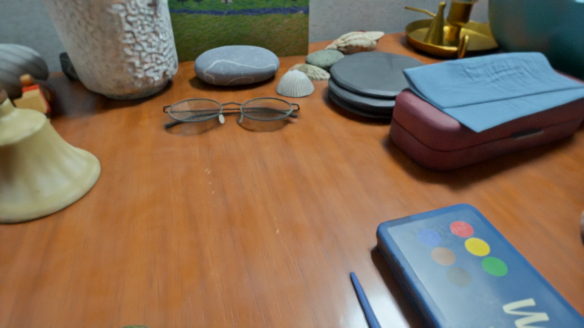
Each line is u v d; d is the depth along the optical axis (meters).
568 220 0.233
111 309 0.188
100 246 0.221
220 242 0.222
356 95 0.330
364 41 0.439
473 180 0.265
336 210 0.242
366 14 0.516
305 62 0.425
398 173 0.272
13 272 0.206
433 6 0.539
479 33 0.508
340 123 0.330
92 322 0.182
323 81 0.401
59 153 0.250
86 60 0.329
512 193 0.254
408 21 0.542
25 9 0.398
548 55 0.328
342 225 0.232
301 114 0.344
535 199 0.249
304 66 0.406
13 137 0.223
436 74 0.280
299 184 0.264
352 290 0.195
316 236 0.225
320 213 0.240
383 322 0.180
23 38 0.414
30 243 0.223
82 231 0.230
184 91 0.385
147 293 0.195
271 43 0.448
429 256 0.190
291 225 0.232
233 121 0.335
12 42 0.414
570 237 0.222
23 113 0.236
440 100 0.266
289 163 0.284
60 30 0.318
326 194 0.255
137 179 0.271
